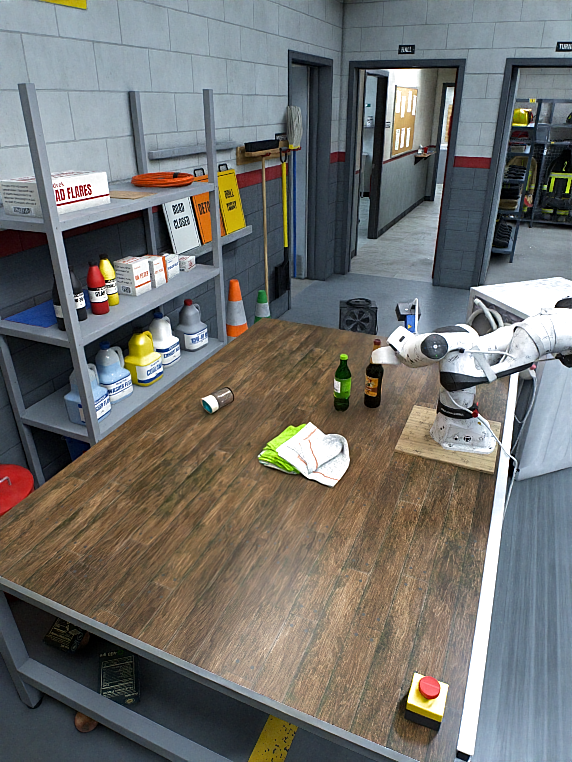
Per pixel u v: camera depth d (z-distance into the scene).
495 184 5.156
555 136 8.278
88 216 1.884
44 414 2.311
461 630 1.178
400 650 1.136
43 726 1.654
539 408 2.554
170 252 3.108
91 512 1.527
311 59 4.455
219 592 1.276
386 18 4.812
